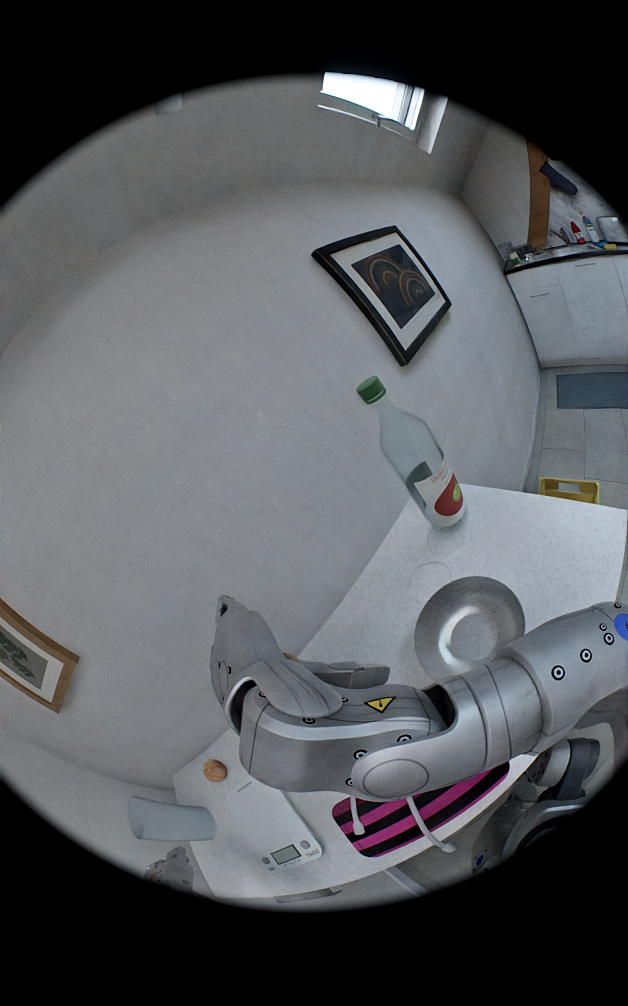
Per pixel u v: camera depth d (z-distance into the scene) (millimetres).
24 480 181
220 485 320
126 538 266
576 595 158
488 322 680
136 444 260
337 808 143
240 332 298
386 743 59
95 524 243
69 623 222
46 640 189
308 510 389
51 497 207
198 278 250
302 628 418
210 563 326
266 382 328
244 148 119
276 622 390
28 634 166
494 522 319
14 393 151
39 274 96
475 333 615
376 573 436
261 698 83
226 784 244
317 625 434
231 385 306
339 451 402
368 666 158
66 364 190
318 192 287
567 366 1021
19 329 126
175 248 217
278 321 320
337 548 427
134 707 271
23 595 179
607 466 599
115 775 216
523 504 292
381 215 376
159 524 286
